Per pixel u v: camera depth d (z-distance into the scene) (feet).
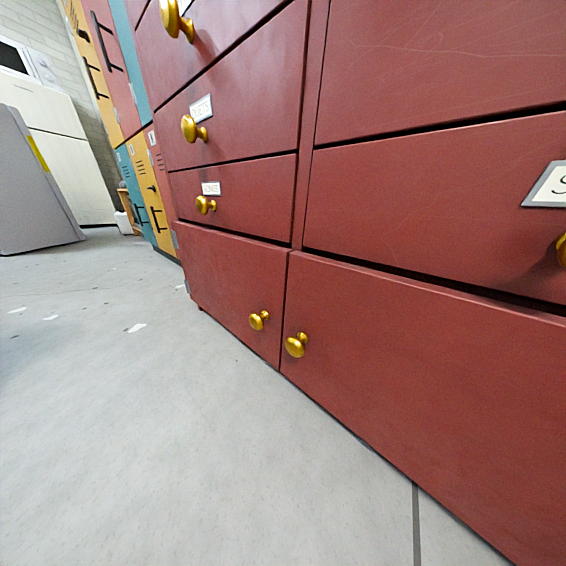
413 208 0.430
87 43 2.141
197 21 0.649
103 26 1.607
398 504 0.730
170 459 0.819
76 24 2.160
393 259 0.497
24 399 1.020
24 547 0.599
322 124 0.496
